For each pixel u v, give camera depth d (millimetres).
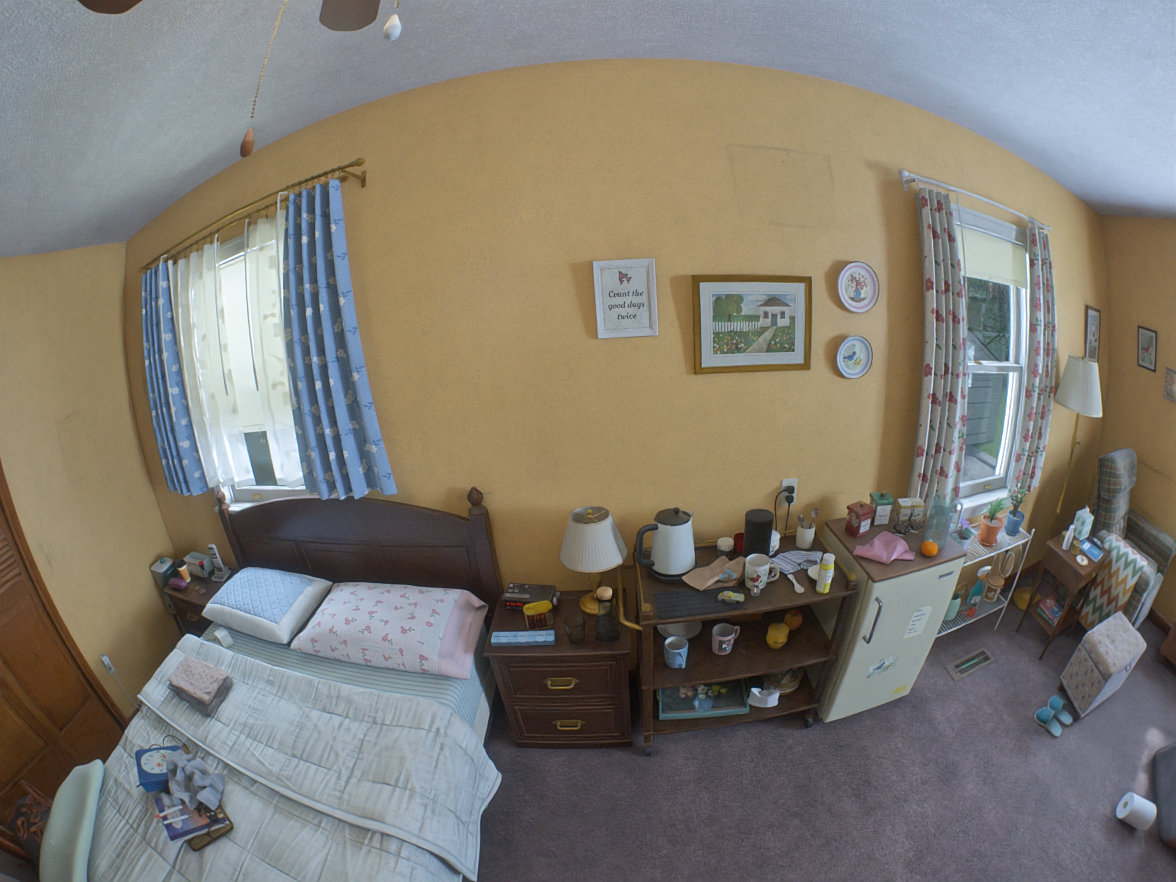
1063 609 1183
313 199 1267
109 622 1072
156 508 1796
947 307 1424
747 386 1629
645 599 1467
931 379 1489
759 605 1364
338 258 1294
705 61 1277
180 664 969
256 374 1508
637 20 996
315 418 1481
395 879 550
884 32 760
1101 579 1092
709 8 888
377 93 1249
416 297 1536
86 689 647
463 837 851
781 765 1395
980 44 528
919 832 770
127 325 1490
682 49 1197
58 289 776
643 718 1520
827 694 1532
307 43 714
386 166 1390
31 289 549
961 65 728
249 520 1738
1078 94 382
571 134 1377
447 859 704
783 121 1342
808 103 1310
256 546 1785
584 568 1528
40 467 719
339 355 1434
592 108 1347
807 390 1632
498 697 1937
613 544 1557
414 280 1518
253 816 559
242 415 1659
